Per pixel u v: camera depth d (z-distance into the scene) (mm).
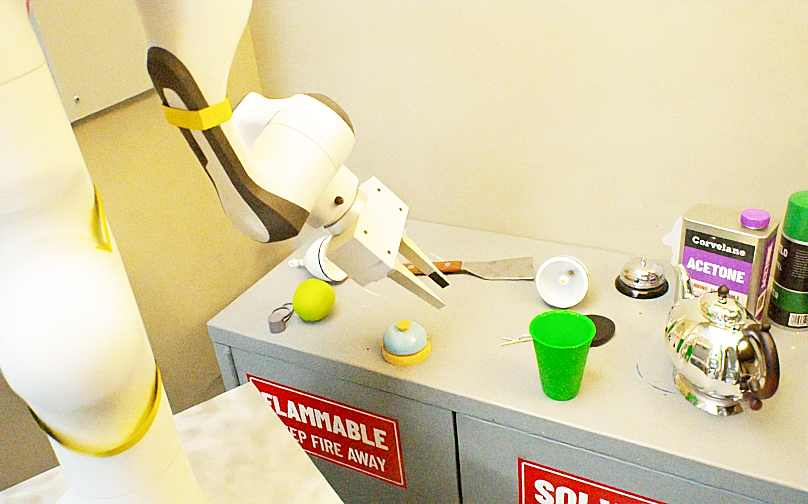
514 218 1387
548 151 1286
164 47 661
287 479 867
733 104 1099
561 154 1276
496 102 1290
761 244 978
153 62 669
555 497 1027
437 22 1273
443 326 1164
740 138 1118
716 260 1030
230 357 1250
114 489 678
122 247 1290
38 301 532
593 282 1229
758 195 1145
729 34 1057
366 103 1428
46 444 1220
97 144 1209
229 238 1533
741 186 1151
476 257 1342
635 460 921
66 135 564
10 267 585
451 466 1108
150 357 649
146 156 1303
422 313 1202
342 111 831
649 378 1007
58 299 533
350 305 1245
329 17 1376
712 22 1060
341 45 1393
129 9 1108
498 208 1394
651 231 1262
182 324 1453
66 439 643
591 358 1057
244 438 937
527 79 1241
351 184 927
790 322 1057
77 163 578
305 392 1200
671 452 889
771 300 1075
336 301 1261
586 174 1271
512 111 1283
